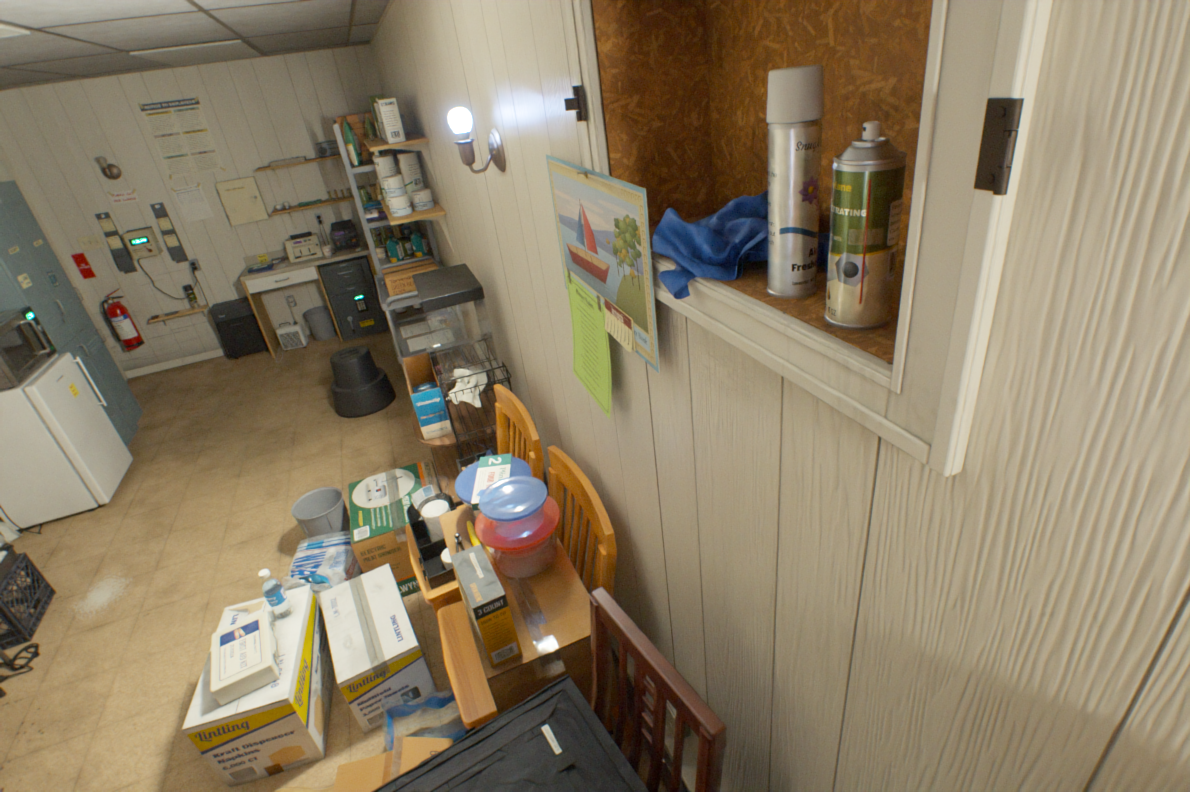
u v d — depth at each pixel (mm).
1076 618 431
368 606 2196
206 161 4883
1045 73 351
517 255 1879
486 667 1344
